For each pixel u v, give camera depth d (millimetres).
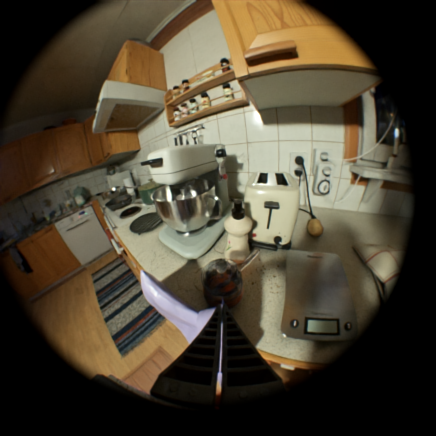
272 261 245
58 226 786
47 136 659
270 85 203
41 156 644
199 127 635
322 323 61
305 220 346
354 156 216
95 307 602
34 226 585
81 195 1094
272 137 433
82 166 1169
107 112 499
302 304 111
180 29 357
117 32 288
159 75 558
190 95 548
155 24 341
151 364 264
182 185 312
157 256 328
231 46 150
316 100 218
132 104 534
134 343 393
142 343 410
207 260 296
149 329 532
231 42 144
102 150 1207
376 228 133
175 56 489
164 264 297
